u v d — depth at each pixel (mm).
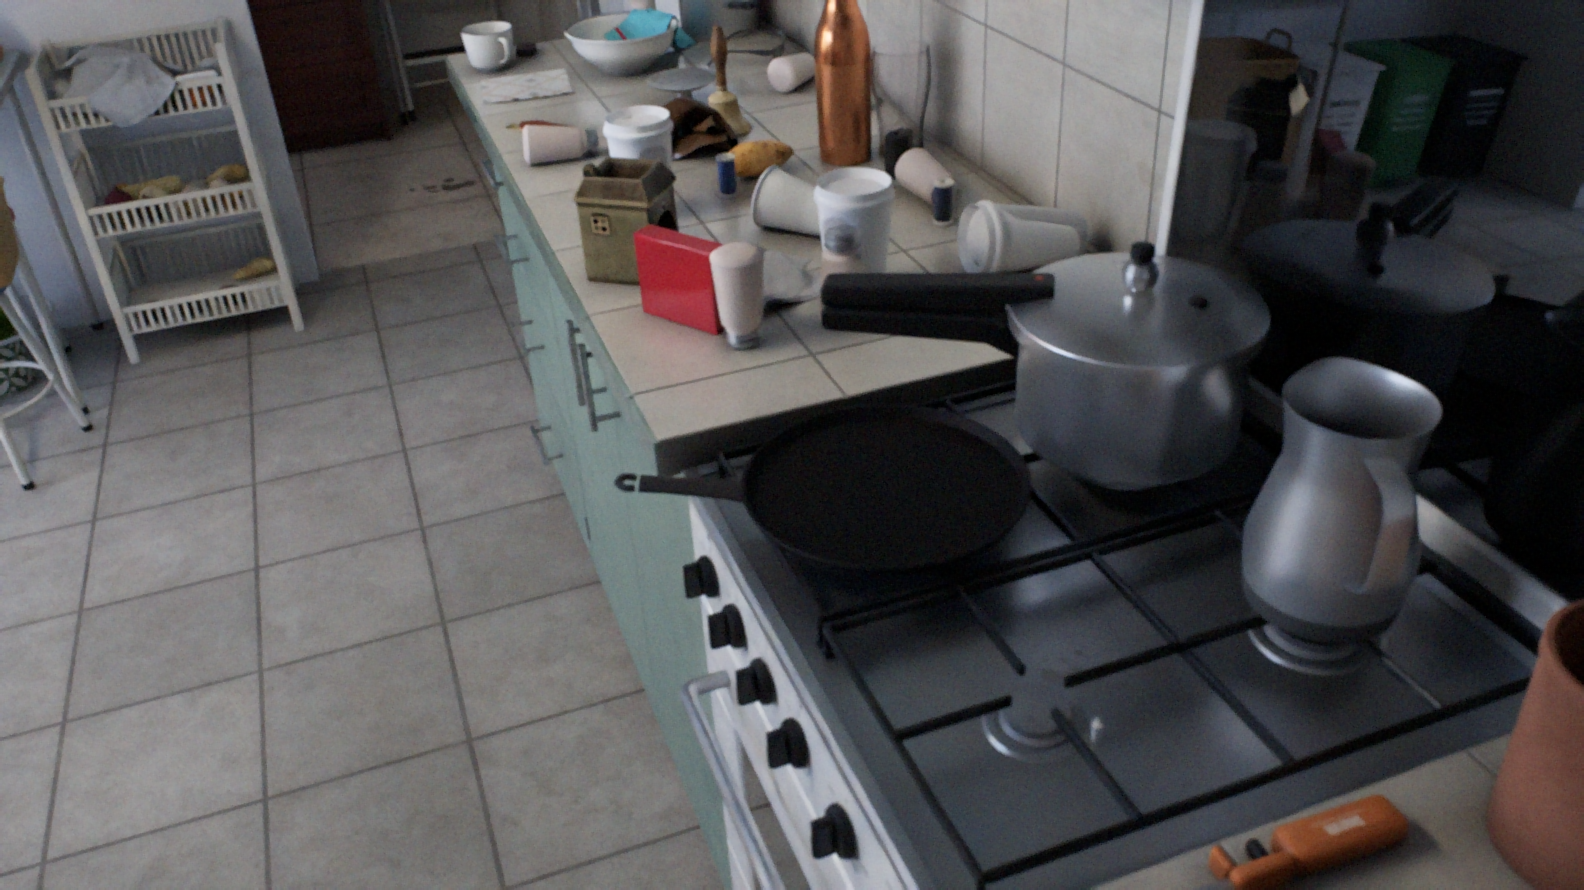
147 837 2035
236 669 2361
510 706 2246
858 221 1424
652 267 1448
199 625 2472
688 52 2397
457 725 2213
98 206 3380
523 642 2387
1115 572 1064
